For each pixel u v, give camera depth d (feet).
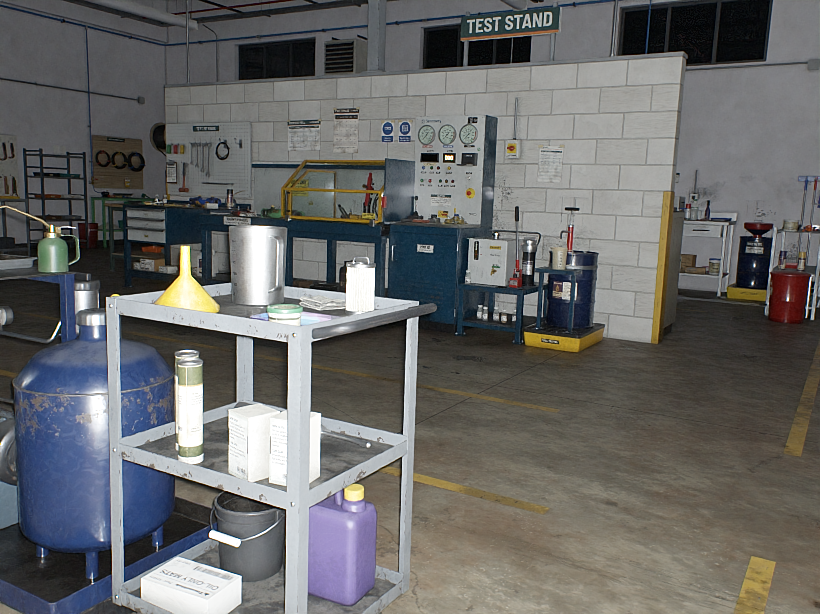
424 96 22.038
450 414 12.571
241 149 25.839
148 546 7.050
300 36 40.632
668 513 8.917
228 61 43.467
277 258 5.839
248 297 5.977
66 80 40.611
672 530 8.465
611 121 19.328
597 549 7.938
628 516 8.788
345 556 5.798
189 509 7.648
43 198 38.397
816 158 28.788
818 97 28.546
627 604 6.895
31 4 38.347
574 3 32.634
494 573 7.358
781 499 9.480
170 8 45.355
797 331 22.026
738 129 30.050
